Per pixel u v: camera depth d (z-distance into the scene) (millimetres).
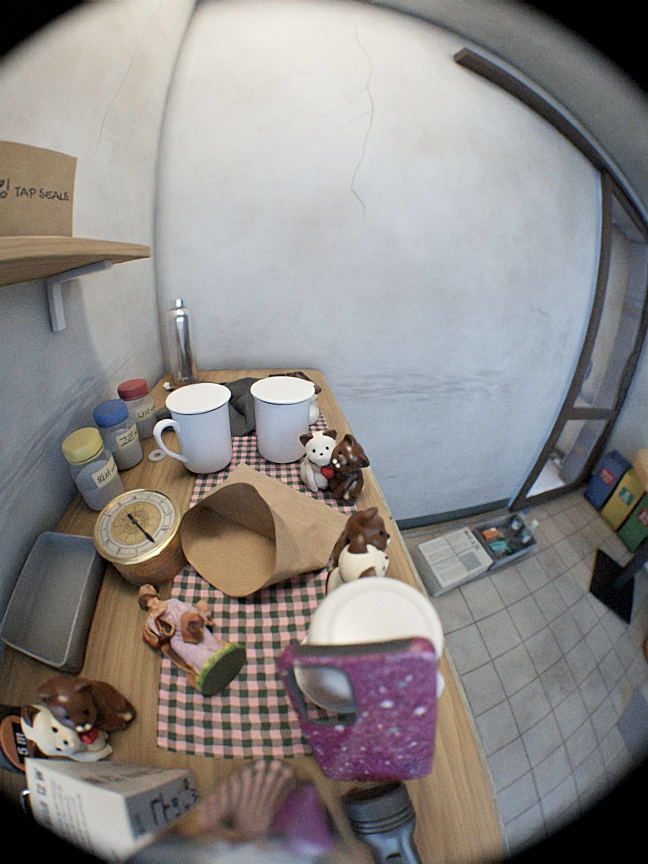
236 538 285
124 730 88
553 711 335
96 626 164
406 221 583
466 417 963
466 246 623
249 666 167
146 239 486
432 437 991
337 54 253
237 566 254
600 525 1132
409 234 604
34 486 222
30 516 206
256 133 415
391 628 117
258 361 758
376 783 72
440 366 834
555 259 630
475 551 1049
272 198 527
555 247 603
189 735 103
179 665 144
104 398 409
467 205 550
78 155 166
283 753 101
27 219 85
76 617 145
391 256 637
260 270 626
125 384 405
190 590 223
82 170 193
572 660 496
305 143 446
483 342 801
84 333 330
